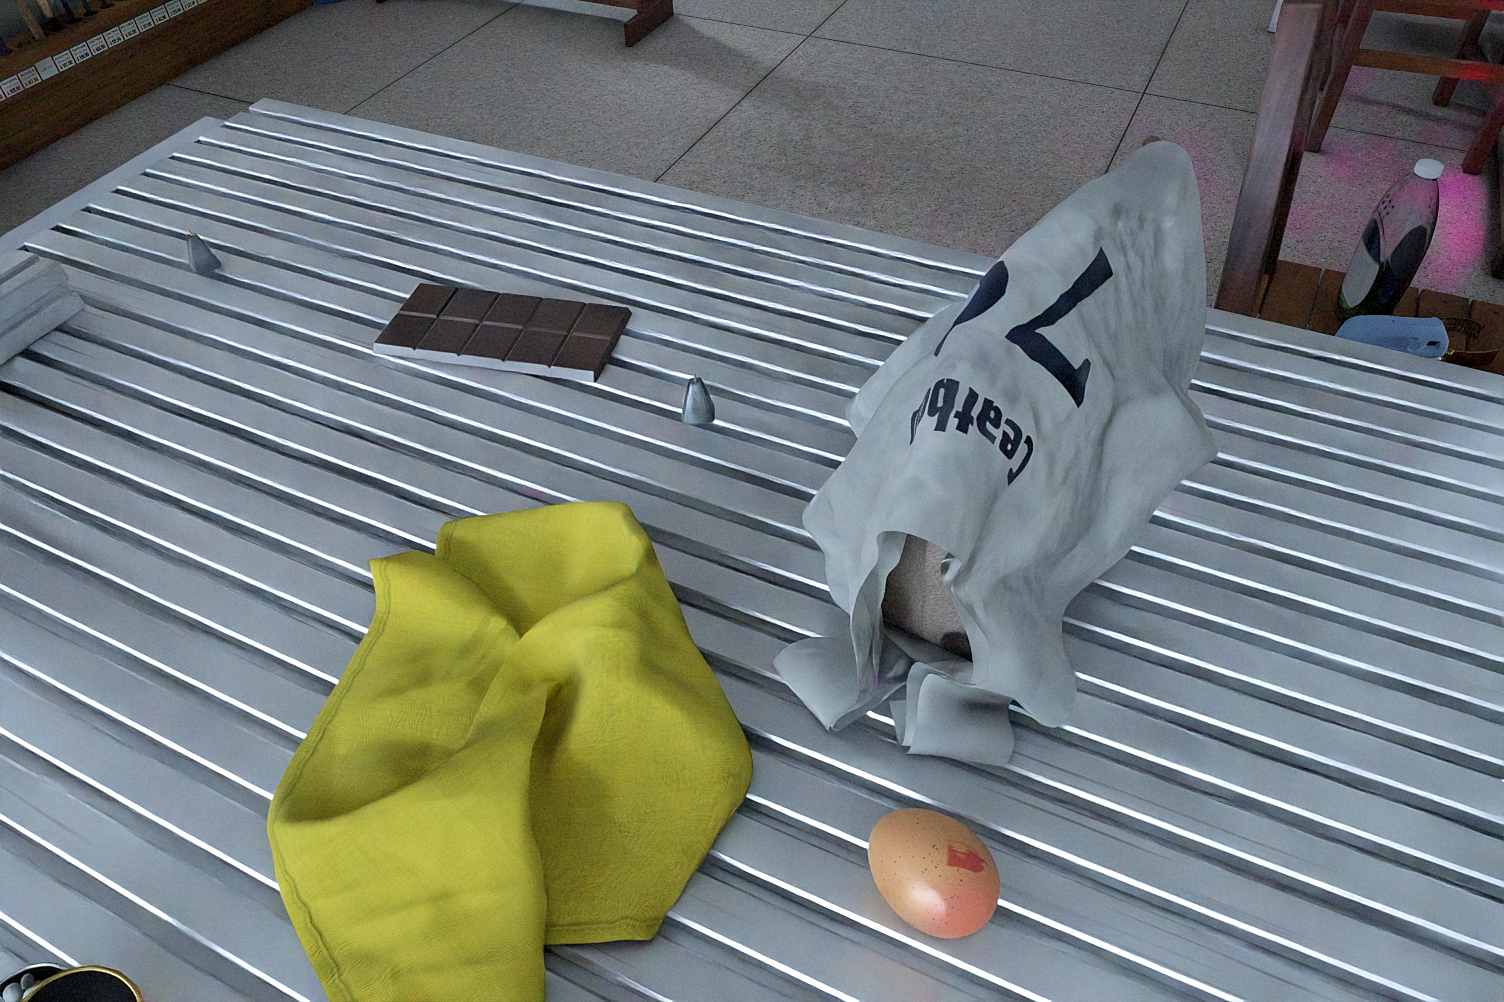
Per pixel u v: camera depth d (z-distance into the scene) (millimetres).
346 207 816
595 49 3079
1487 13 2497
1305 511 560
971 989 406
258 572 554
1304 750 461
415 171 864
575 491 589
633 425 626
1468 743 460
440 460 619
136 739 498
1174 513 562
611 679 449
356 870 423
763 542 557
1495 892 420
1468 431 599
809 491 584
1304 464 585
